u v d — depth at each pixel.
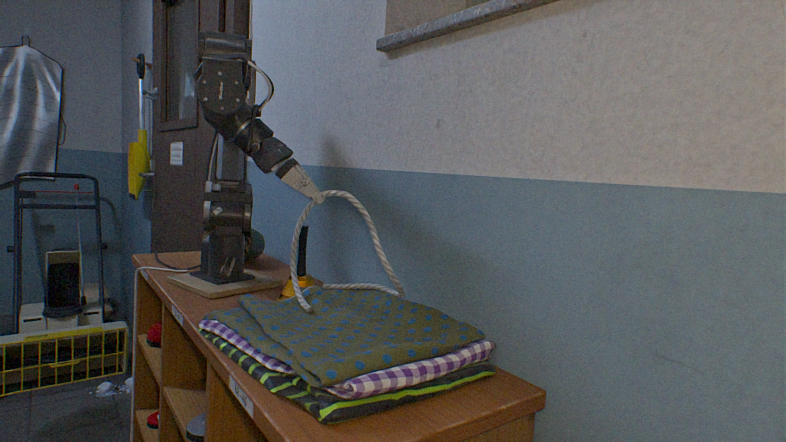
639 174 0.454
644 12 0.451
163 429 0.886
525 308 0.562
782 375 0.371
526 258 0.560
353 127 0.876
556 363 0.529
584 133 0.500
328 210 0.957
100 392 2.250
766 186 0.377
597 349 0.490
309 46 1.020
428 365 0.501
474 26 0.627
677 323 0.429
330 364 0.459
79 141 3.337
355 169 0.871
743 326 0.390
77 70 3.284
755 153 0.383
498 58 0.594
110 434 1.936
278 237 1.165
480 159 0.619
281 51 1.141
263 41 1.234
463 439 0.458
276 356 0.508
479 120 0.620
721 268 0.402
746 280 0.388
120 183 3.513
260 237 1.115
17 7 3.071
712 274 0.407
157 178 2.075
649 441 0.450
